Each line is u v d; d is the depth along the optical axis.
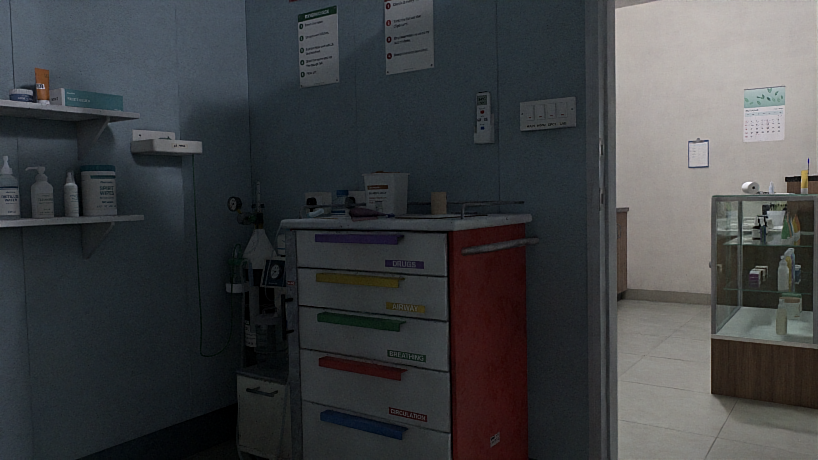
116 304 2.322
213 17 2.659
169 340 2.504
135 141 2.330
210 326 2.661
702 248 5.639
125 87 2.342
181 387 2.550
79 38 2.202
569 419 2.047
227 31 2.718
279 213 2.745
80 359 2.217
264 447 2.285
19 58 2.046
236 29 2.757
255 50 2.775
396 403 1.808
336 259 1.907
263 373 2.301
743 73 5.382
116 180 2.318
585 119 1.964
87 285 2.234
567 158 2.003
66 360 2.177
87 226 2.189
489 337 1.861
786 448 2.519
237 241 2.773
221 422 2.702
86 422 2.236
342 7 2.486
